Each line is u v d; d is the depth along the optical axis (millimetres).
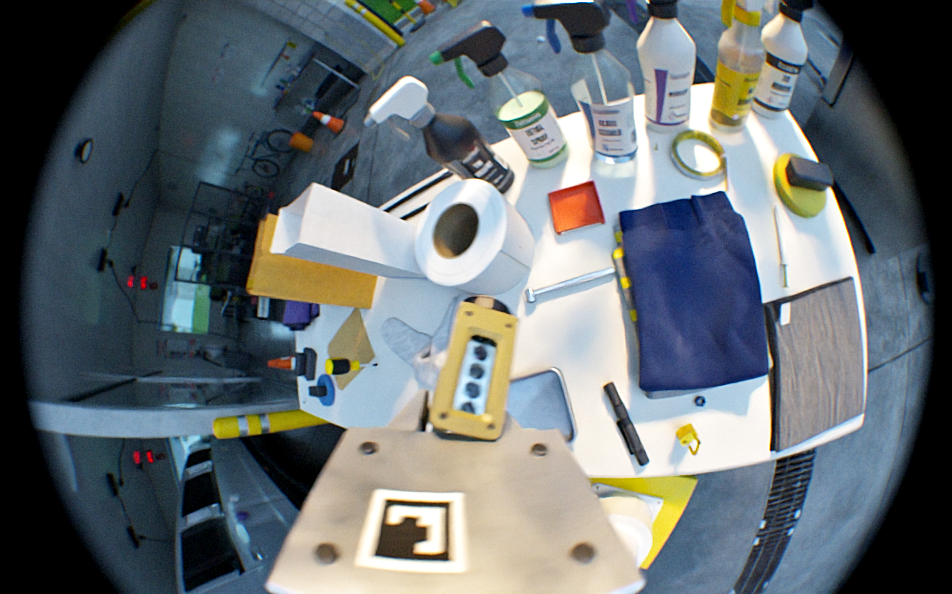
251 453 2772
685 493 267
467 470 73
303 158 3635
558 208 365
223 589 401
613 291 318
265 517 1253
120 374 2024
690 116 249
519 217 342
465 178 371
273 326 3328
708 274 232
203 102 2035
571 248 354
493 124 1363
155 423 588
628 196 311
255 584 550
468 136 295
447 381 94
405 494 61
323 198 254
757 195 201
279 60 2135
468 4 1757
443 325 429
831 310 126
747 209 213
